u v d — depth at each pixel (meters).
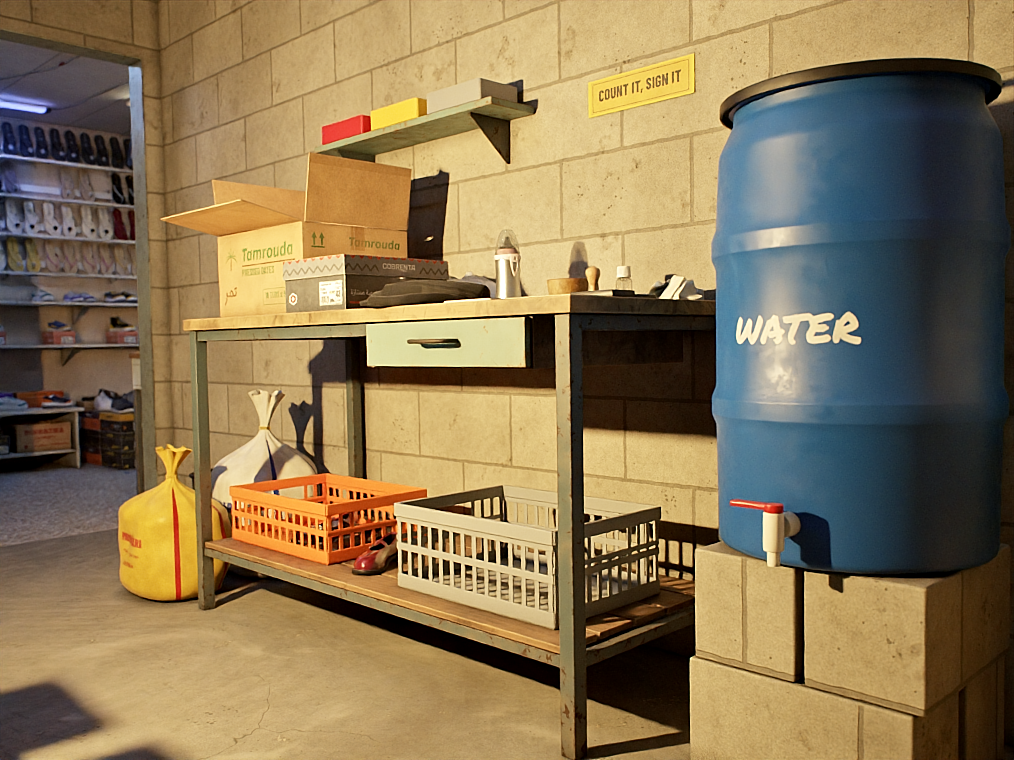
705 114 2.126
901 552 1.412
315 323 2.202
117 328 6.561
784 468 1.477
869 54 1.853
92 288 6.569
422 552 2.083
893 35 1.818
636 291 2.289
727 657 1.609
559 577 1.696
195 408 2.684
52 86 5.451
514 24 2.540
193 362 2.679
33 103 5.817
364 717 1.907
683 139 2.171
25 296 6.255
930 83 1.409
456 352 1.853
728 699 1.608
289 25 3.328
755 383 1.514
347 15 3.079
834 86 1.429
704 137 2.131
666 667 2.170
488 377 2.679
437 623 1.960
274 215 2.398
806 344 1.441
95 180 6.567
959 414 1.402
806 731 1.507
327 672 2.175
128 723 1.899
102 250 6.577
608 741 1.773
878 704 1.423
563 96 2.427
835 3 1.897
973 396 1.416
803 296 1.440
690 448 2.198
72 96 5.670
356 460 3.082
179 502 2.821
